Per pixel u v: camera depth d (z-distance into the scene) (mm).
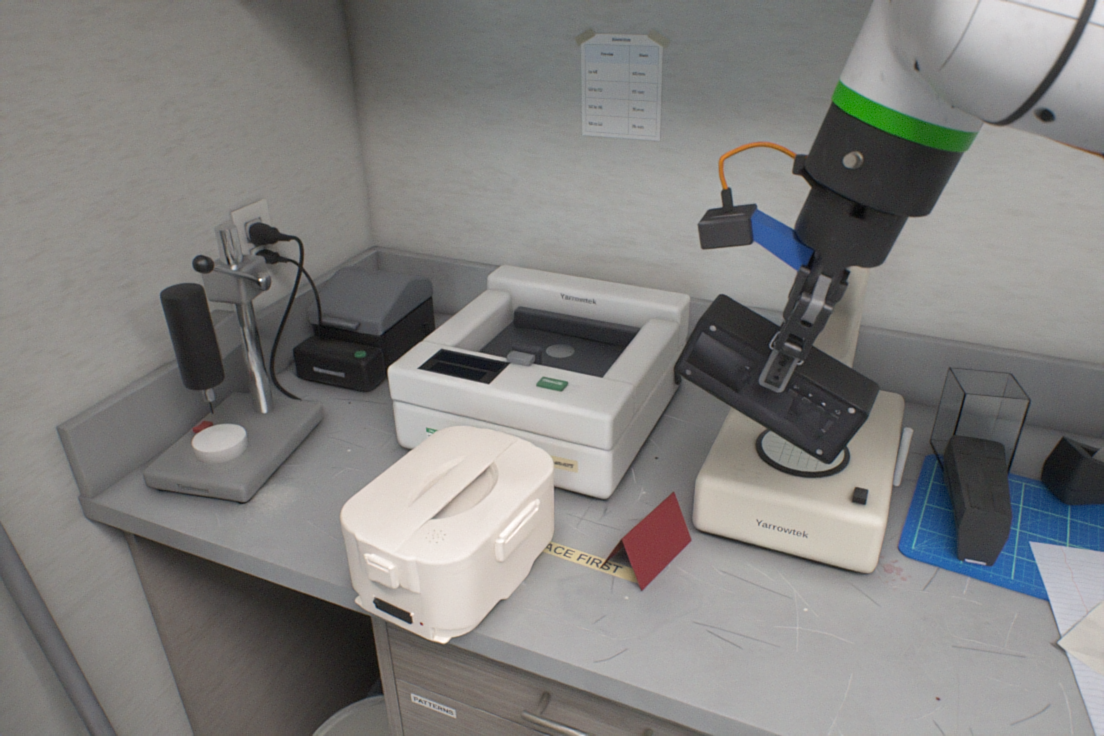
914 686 766
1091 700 751
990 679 773
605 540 943
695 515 932
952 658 795
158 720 1221
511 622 837
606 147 1227
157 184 1039
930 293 1138
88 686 961
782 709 745
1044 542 932
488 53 1232
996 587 876
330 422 1161
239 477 997
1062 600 854
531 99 1239
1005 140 1018
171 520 978
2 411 911
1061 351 1105
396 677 984
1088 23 398
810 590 874
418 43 1270
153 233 1047
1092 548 923
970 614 843
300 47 1222
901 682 770
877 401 1039
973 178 1052
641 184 1232
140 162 1010
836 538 869
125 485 1038
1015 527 955
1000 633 821
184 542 967
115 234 998
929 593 869
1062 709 744
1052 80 414
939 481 1031
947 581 884
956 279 1116
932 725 730
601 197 1267
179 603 1185
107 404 1014
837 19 1030
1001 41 408
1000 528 878
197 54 1056
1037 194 1031
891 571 898
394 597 814
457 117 1302
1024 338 1116
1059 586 871
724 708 746
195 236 1110
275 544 940
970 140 574
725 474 908
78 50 910
